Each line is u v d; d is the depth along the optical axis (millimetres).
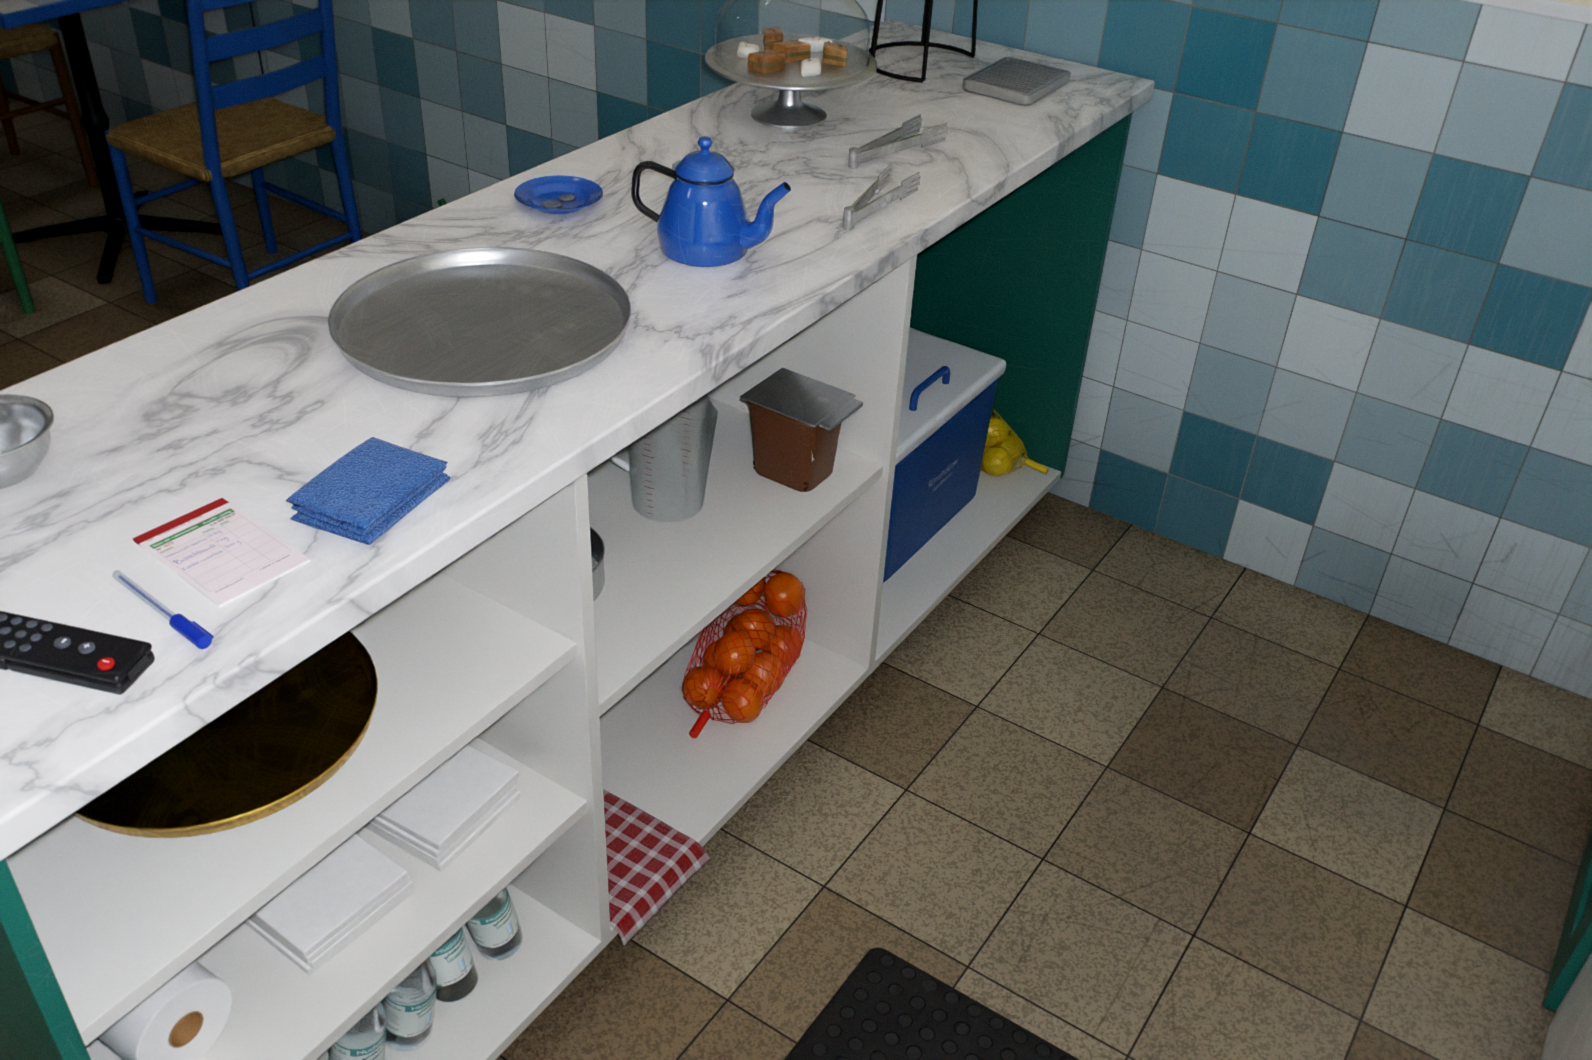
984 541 2701
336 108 3371
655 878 1991
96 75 4364
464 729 1479
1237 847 2241
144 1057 1371
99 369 1501
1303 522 2732
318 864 1595
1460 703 2546
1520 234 2267
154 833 1331
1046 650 2615
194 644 1141
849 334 2066
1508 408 2408
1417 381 2475
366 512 1262
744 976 2001
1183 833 2260
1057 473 2908
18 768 1032
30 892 1284
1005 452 2856
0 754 1042
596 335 1608
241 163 3215
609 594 1865
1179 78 2460
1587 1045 1570
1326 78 2322
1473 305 2360
